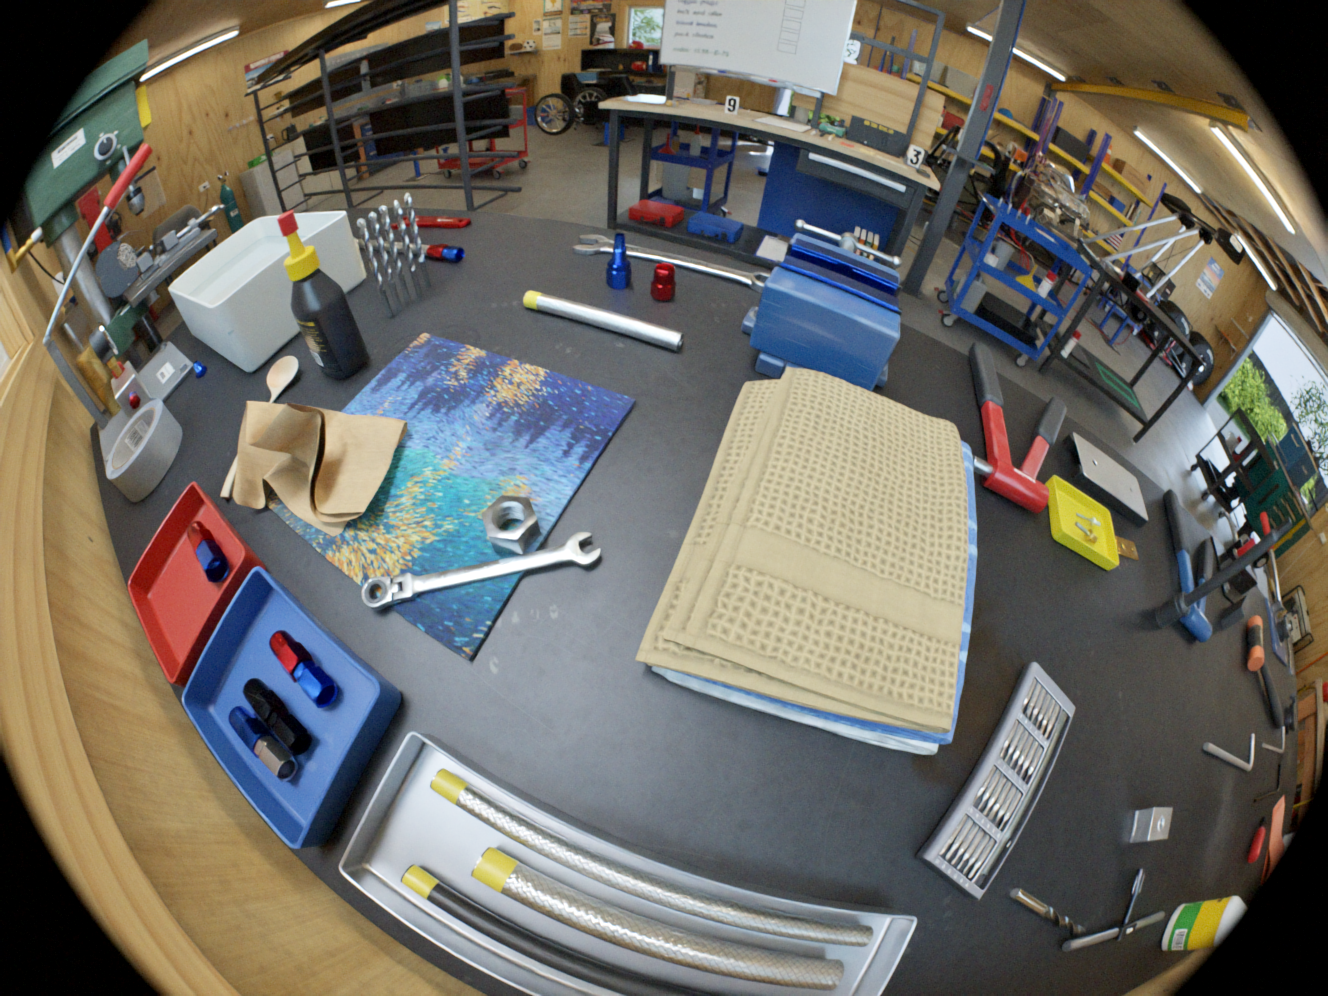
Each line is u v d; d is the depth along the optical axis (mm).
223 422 295
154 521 223
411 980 96
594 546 266
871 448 275
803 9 1085
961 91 3031
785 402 297
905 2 853
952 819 167
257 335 317
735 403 343
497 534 238
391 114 1633
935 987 105
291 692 184
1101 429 1981
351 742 158
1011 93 2654
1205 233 1332
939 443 282
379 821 153
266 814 122
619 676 224
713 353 376
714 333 394
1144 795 153
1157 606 259
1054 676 227
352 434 278
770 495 248
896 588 220
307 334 287
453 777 171
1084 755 188
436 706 202
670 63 1540
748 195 3139
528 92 5056
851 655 198
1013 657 237
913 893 152
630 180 3142
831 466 263
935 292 2529
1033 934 111
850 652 199
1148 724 191
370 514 256
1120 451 1894
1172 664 222
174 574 201
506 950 127
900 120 1454
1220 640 229
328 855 136
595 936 128
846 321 298
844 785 194
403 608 225
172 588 195
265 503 248
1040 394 2037
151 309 1953
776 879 164
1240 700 171
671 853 172
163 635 170
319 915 102
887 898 152
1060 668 230
